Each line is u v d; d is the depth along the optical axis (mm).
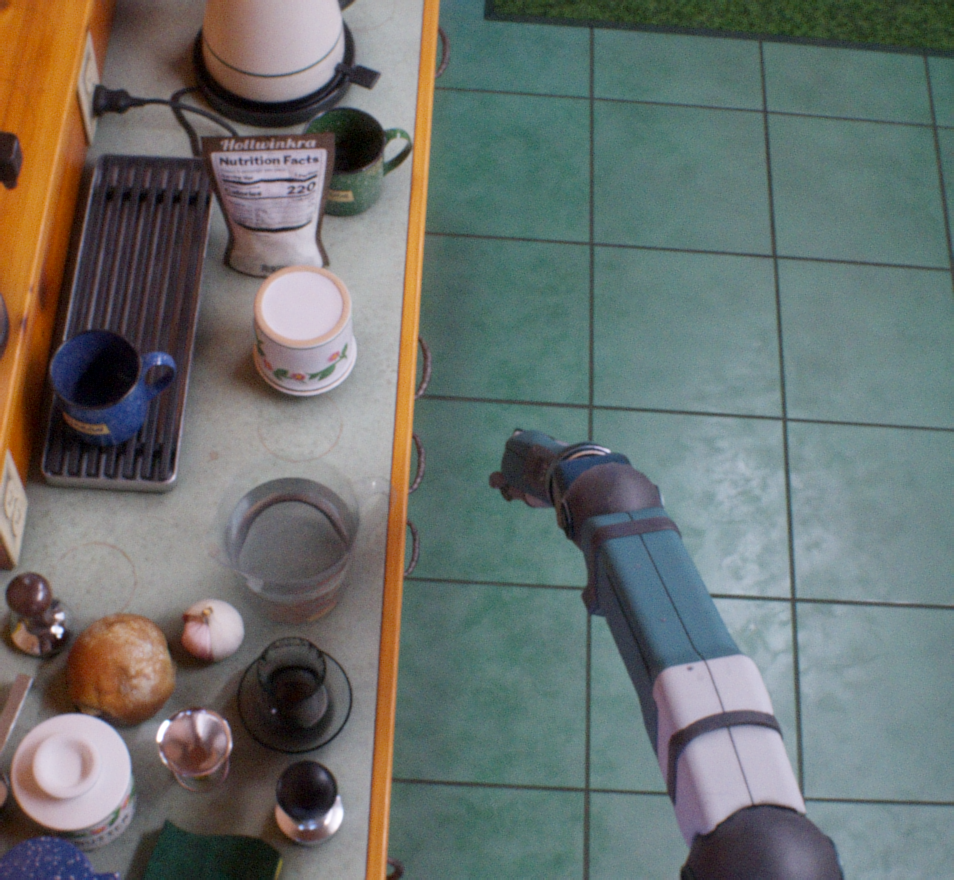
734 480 2729
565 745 2509
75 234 1798
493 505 2684
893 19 3205
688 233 2947
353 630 1610
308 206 1687
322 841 1504
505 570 2634
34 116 1688
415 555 2368
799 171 3025
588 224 2943
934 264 2950
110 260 1758
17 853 1389
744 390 2808
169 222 1809
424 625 2584
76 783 1426
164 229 1778
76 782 1427
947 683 2588
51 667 1574
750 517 2700
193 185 1833
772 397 2805
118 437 1645
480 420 2753
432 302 2851
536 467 1457
